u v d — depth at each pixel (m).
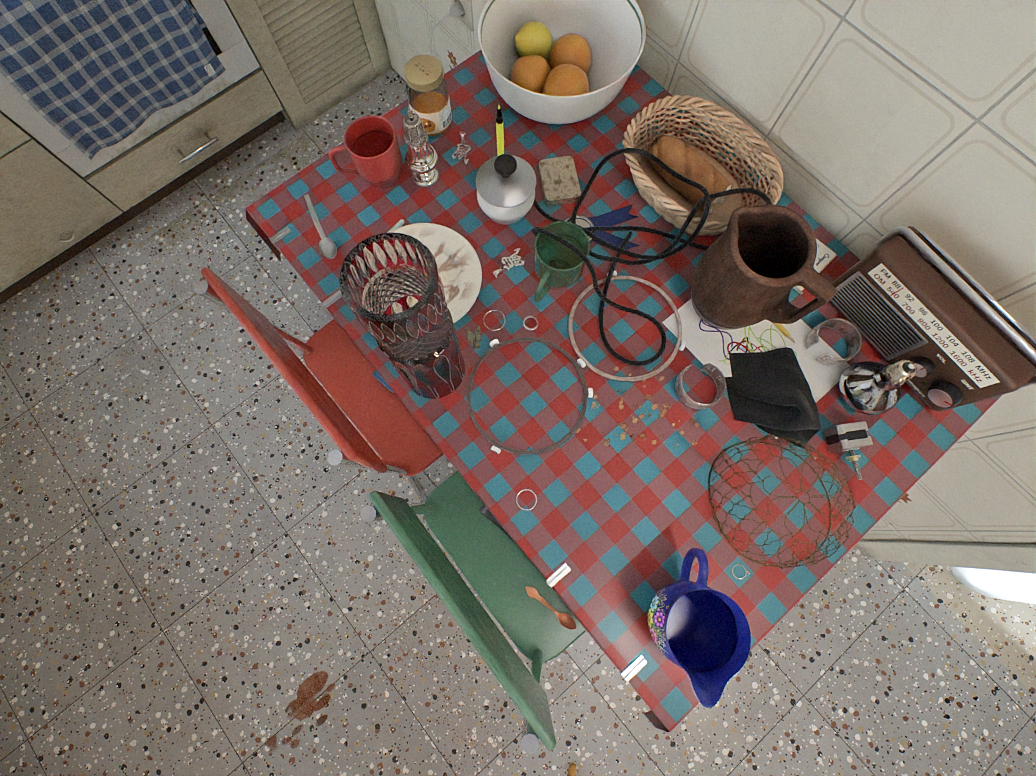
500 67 0.891
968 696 1.331
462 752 1.314
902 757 1.298
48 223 1.496
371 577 1.427
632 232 0.848
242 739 1.329
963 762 1.293
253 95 1.611
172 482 1.502
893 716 1.321
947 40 0.575
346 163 0.891
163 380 1.583
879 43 0.628
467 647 1.377
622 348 0.797
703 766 1.299
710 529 0.725
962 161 0.639
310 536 1.457
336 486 1.492
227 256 1.690
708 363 0.754
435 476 1.496
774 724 1.321
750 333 0.800
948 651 1.358
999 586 1.277
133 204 1.622
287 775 1.307
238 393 1.569
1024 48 0.530
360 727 1.332
